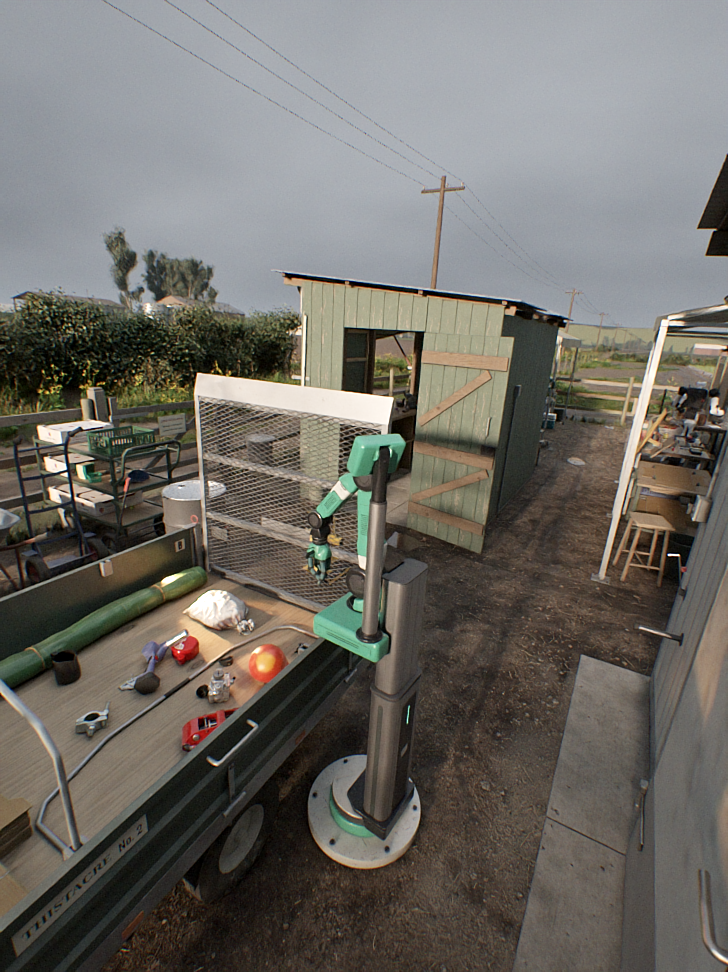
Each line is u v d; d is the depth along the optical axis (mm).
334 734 2419
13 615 1970
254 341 15097
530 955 1588
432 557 4411
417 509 4826
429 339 4333
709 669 1383
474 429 4230
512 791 2169
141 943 1565
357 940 1605
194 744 1596
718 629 1391
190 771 1299
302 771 2205
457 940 1621
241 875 1725
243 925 1630
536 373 5814
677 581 4224
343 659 2014
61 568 3770
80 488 4345
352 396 2069
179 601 2527
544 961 1575
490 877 1817
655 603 3842
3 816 1294
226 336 14659
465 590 3868
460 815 2048
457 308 4183
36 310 10663
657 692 2595
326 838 1875
